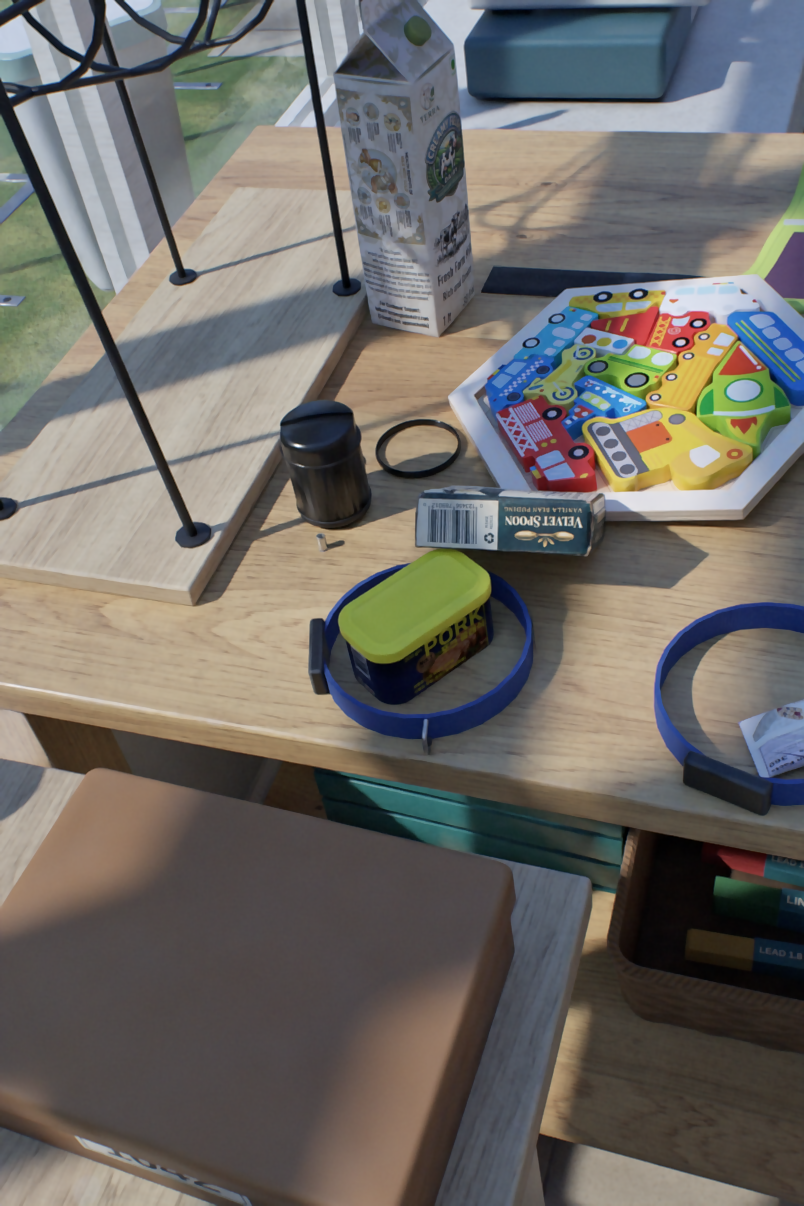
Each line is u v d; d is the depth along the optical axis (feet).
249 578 2.745
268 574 2.746
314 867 1.963
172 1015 1.817
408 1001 1.783
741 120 4.655
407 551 2.739
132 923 1.936
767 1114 3.850
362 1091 1.700
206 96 12.060
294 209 3.813
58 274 9.935
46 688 2.588
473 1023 1.813
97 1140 1.764
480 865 1.925
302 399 3.104
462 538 2.459
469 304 3.414
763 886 4.231
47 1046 1.809
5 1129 1.997
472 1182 1.844
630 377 2.910
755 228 3.491
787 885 4.357
